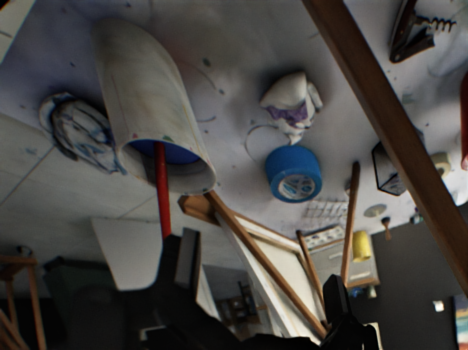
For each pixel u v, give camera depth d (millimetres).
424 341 1848
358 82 112
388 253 1757
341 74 256
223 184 402
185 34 193
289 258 585
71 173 1042
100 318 66
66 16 162
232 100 259
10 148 852
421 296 1764
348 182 483
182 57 209
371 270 1464
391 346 1947
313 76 252
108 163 261
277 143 336
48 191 1114
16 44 168
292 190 436
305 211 573
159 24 182
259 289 391
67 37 175
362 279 1498
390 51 236
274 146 340
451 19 224
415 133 109
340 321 141
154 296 77
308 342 112
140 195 1298
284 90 241
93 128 226
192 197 331
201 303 2581
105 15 168
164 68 194
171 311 78
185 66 216
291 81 236
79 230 1504
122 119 180
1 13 137
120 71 175
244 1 181
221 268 3086
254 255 402
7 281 1702
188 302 83
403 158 113
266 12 190
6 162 905
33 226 1352
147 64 183
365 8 202
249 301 5745
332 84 266
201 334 77
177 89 203
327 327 529
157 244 1602
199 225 1788
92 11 164
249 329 6651
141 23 179
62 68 194
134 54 178
